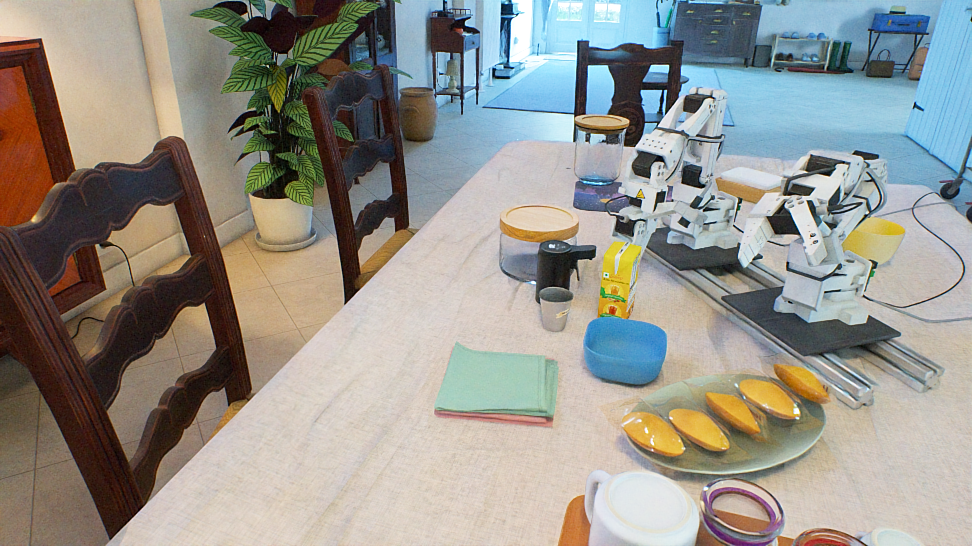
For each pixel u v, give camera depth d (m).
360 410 0.725
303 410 0.708
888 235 1.066
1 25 2.048
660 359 0.761
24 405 1.956
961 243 1.173
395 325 0.886
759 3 8.635
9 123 1.636
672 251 1.073
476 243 1.162
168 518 0.560
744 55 8.883
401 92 4.813
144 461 0.935
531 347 0.864
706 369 0.825
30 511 1.583
